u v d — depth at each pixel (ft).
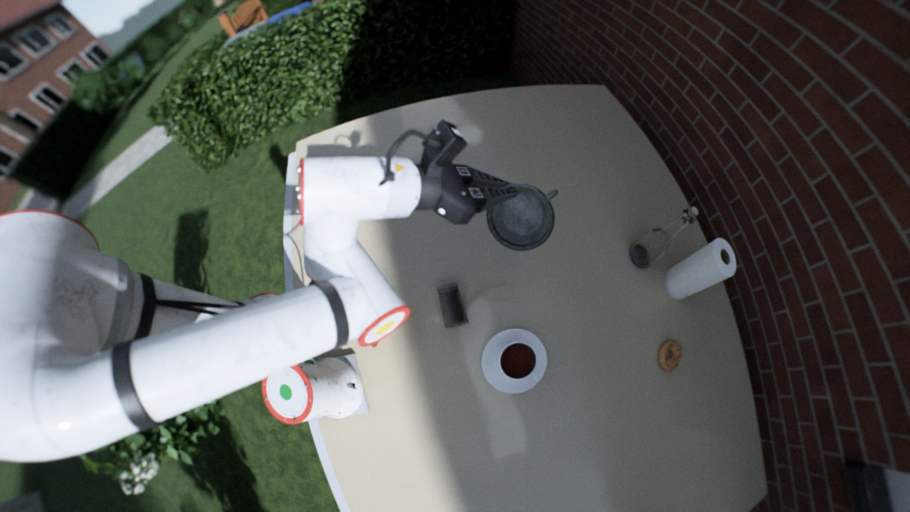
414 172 1.087
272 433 4.041
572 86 3.191
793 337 1.516
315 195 0.878
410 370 2.043
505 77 7.250
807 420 1.220
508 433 1.861
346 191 0.940
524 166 2.664
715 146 2.219
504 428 1.877
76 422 0.193
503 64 7.080
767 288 1.873
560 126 2.880
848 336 0.926
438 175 1.166
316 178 0.871
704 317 2.096
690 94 2.262
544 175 2.627
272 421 4.136
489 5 5.015
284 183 6.036
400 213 1.137
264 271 5.238
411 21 5.230
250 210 5.811
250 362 0.640
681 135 2.715
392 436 1.855
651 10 2.086
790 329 1.559
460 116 2.922
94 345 0.335
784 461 1.376
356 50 5.431
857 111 0.626
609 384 1.957
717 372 1.886
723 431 1.649
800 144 1.157
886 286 0.640
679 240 2.388
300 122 6.764
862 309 0.818
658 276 2.261
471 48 6.361
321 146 2.839
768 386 1.804
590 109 3.020
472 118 2.908
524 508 1.607
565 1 3.511
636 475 1.629
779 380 1.654
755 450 1.489
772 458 1.545
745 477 1.396
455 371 2.040
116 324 0.450
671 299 2.179
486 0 5.015
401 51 5.869
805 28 0.716
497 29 5.823
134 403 0.314
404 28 5.344
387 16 4.700
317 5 4.454
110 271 0.453
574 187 2.583
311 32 4.472
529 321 2.162
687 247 2.360
